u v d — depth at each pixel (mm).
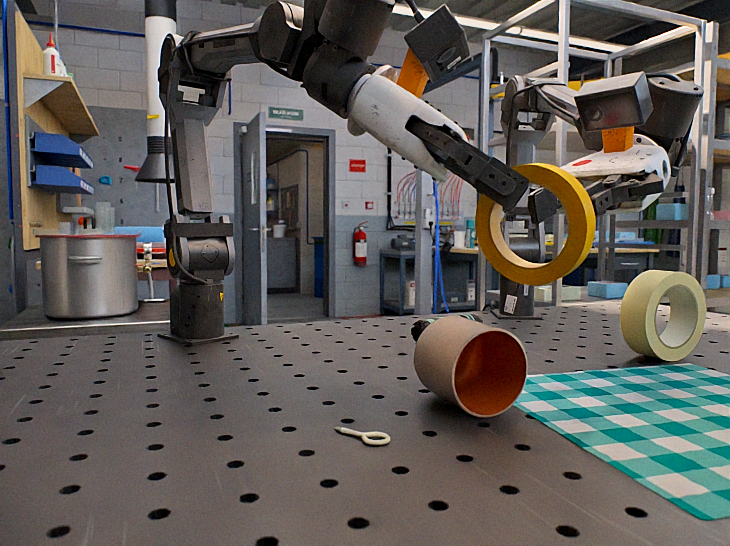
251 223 5371
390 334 849
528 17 1865
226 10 5662
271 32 558
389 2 485
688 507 318
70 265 1712
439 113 468
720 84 2271
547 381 585
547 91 851
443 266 6875
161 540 284
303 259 8569
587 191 497
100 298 1749
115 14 5272
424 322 766
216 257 783
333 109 530
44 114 2513
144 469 368
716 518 305
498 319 995
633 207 541
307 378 596
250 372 620
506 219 1019
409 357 697
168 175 735
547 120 963
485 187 483
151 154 2948
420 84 512
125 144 5238
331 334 846
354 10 479
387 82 484
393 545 281
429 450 403
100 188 5183
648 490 341
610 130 591
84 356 690
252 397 528
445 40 477
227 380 586
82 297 1725
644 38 5877
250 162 5347
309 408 496
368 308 6524
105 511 312
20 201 2083
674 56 6735
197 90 5612
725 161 2538
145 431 437
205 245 777
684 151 650
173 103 769
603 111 578
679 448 404
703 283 2020
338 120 6212
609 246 2345
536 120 976
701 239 2007
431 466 376
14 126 2057
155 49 2902
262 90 5864
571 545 281
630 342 689
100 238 1738
